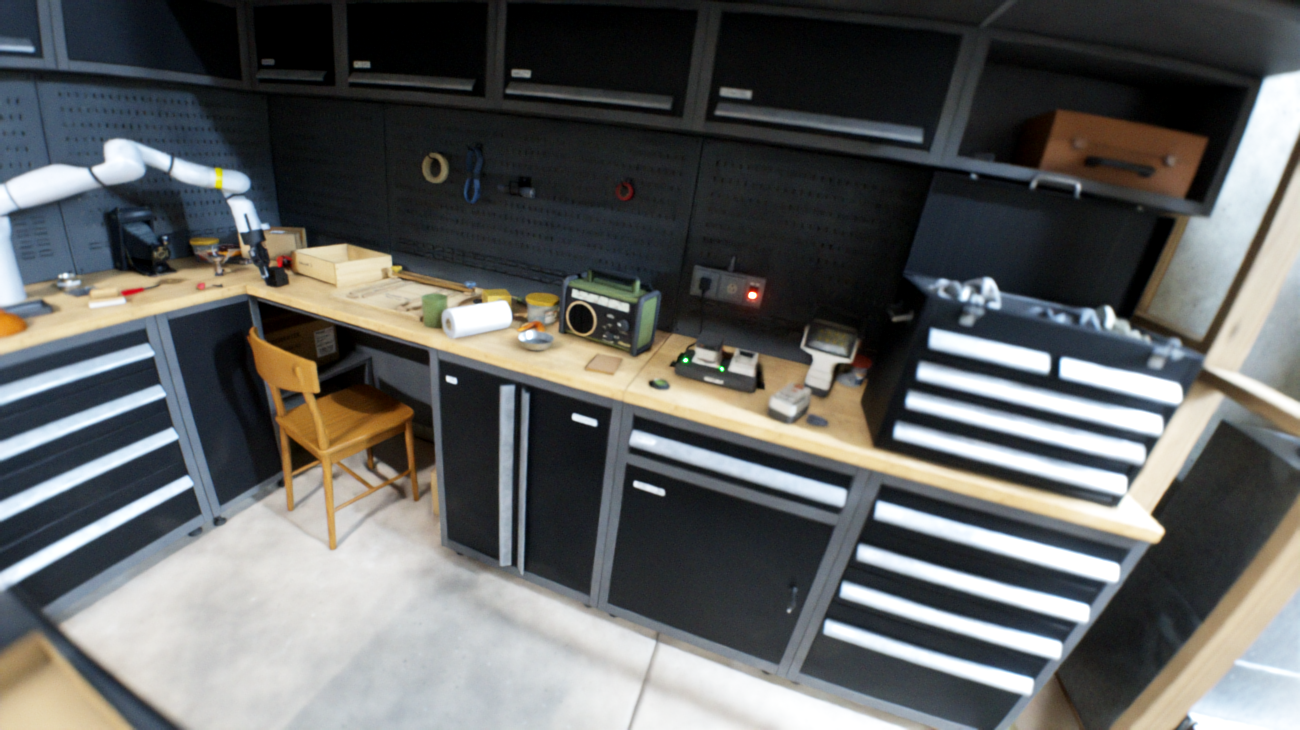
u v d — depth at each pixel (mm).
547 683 1394
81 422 1206
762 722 1364
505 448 1452
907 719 1409
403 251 1994
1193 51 865
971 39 1039
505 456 1464
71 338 1163
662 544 1414
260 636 1366
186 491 1564
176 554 1565
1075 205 1088
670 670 1487
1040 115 1139
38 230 1330
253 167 1987
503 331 1528
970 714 1280
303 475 2063
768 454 1204
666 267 1660
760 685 1474
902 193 1359
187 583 1473
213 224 1885
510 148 1692
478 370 1415
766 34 1171
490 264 1881
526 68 1387
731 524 1312
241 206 1522
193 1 1458
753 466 1219
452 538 1723
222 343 1592
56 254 1397
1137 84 1116
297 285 1674
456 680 1359
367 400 1914
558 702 1346
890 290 1458
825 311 1541
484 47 1404
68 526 1223
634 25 1258
